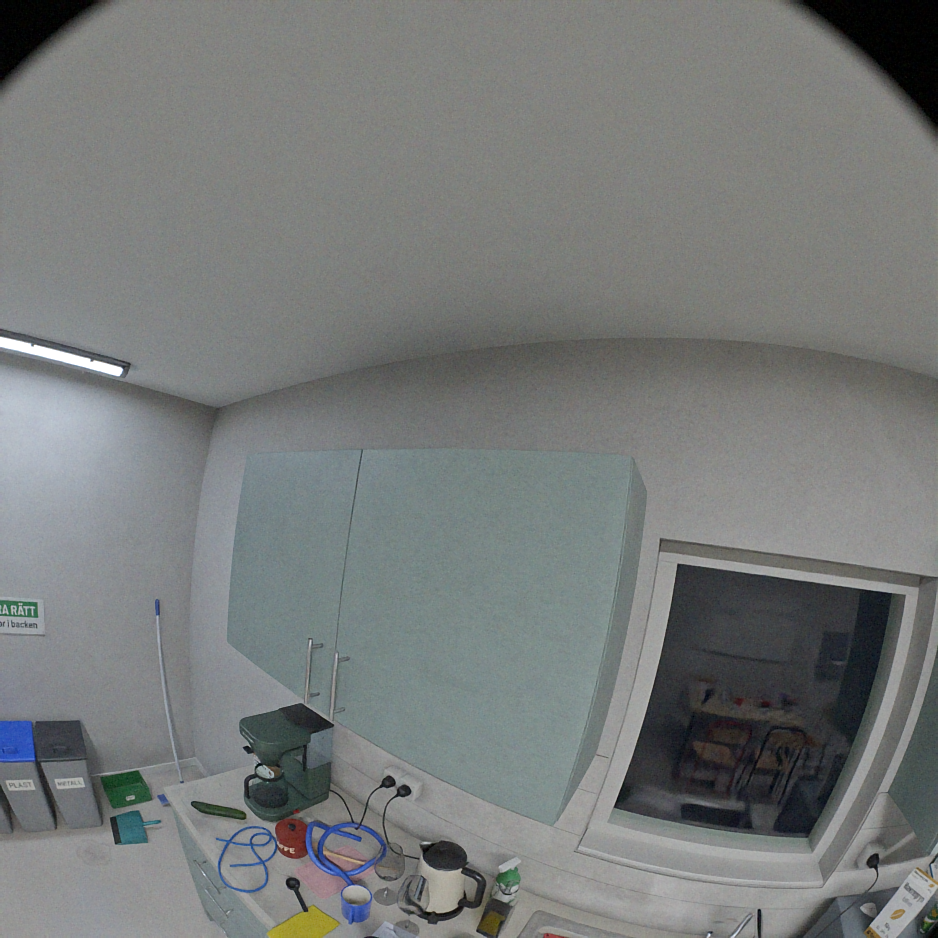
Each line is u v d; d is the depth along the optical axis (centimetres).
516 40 18.8
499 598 64.6
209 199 47.4
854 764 49.0
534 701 59.2
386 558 78.8
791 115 13.1
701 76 15.5
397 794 100.6
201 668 200.0
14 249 34.9
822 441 58.8
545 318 87.2
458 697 66.8
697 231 44.1
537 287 74.8
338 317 99.6
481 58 22.5
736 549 75.0
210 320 99.9
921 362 35.5
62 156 19.3
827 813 50.6
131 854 105.6
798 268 39.7
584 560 57.5
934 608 36.3
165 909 83.6
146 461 180.4
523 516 63.7
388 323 101.5
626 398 86.4
